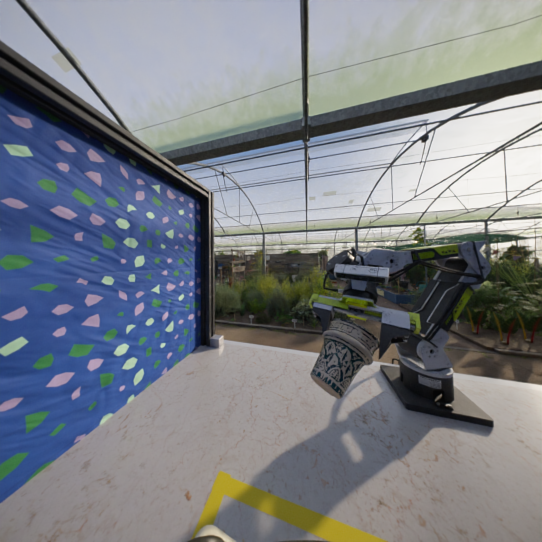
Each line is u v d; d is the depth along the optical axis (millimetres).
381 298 4237
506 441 295
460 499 225
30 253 254
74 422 297
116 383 362
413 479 246
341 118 1504
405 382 408
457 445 290
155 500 227
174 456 278
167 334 495
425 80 1309
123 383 376
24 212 249
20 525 206
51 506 222
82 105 286
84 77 1544
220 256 10391
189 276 591
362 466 262
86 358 315
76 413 300
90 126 303
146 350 430
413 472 254
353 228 6825
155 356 455
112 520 209
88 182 323
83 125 306
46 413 266
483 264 398
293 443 295
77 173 308
